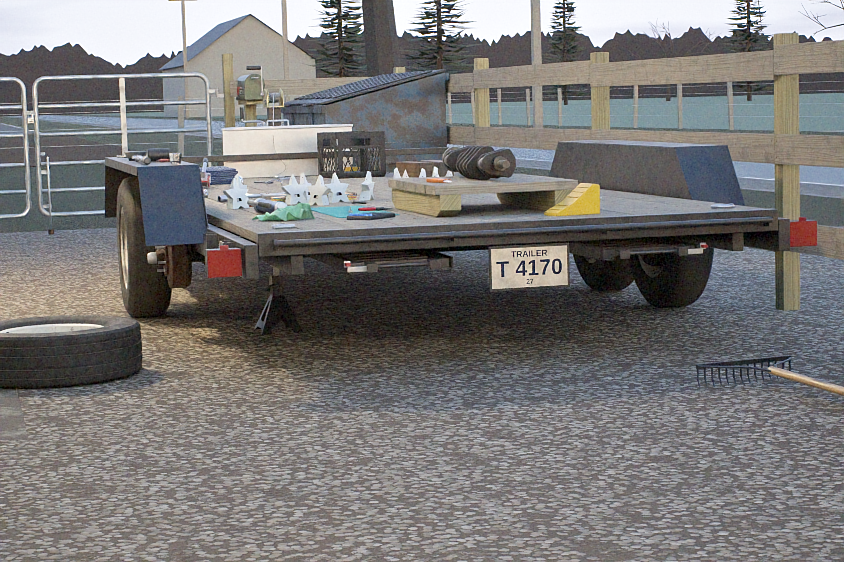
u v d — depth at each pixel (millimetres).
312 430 5581
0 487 4868
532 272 6696
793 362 6685
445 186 7008
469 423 5625
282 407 6017
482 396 6124
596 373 6556
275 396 6247
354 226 6679
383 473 4910
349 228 6544
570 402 5955
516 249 6672
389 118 13382
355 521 4359
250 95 14494
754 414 5640
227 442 5423
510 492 4630
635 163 8499
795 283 8251
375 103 13344
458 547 4079
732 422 5515
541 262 6702
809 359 6747
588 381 6379
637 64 9783
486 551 4036
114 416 5935
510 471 4889
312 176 11265
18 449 5405
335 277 10393
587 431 5436
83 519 4462
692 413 5688
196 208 7379
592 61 10522
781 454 5012
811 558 3896
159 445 5406
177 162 7586
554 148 11211
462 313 8490
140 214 8369
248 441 5430
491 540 4135
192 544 4177
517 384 6358
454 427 5564
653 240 7177
